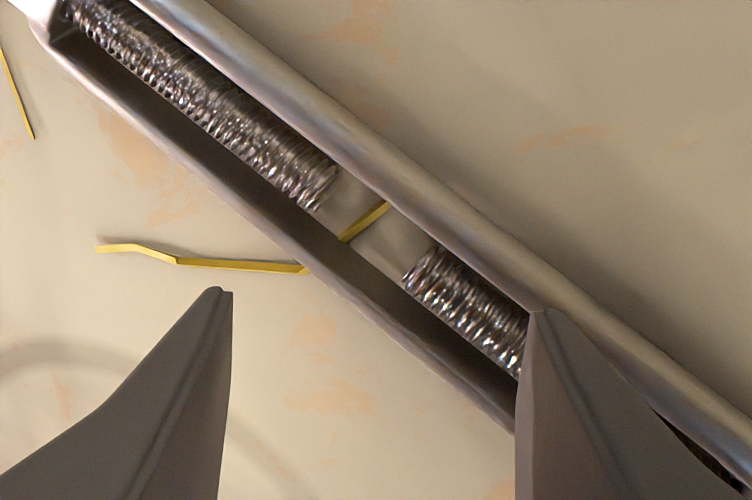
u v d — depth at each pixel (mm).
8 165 195
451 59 128
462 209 131
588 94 119
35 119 183
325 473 184
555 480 79
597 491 69
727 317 123
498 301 137
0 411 247
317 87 138
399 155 134
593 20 115
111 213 183
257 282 170
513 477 157
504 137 129
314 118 135
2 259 213
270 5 140
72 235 194
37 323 217
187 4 140
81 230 191
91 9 150
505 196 133
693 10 108
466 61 127
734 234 118
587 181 125
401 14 129
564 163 126
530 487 87
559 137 124
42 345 220
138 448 71
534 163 128
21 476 68
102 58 159
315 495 190
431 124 134
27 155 190
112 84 156
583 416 74
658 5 110
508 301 141
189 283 180
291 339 172
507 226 135
